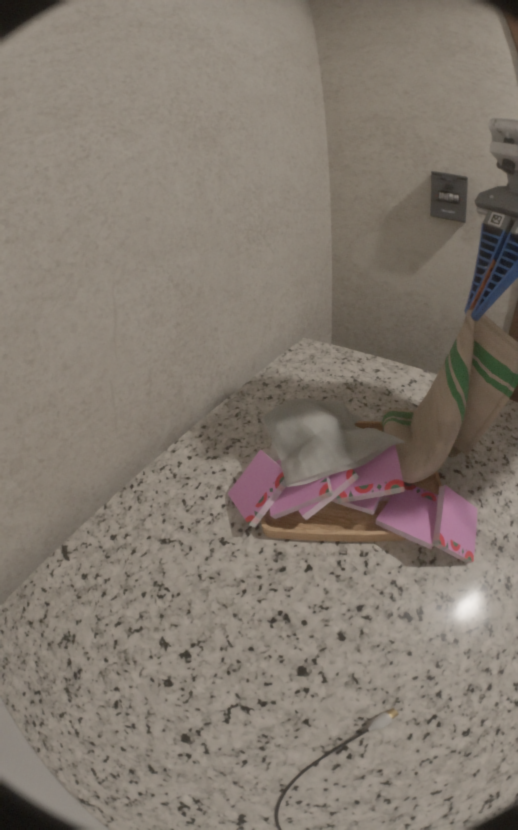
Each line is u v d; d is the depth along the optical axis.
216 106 0.316
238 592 0.291
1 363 0.240
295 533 0.328
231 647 0.241
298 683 0.206
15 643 0.196
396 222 0.660
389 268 0.757
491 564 0.268
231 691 0.201
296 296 0.743
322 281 0.837
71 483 0.368
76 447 0.365
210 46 0.219
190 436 0.498
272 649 0.238
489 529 0.305
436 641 0.216
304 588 0.291
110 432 0.412
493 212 0.225
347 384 0.580
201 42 0.203
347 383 0.583
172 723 0.166
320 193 0.669
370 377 0.594
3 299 0.218
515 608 0.214
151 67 0.191
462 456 0.409
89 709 0.159
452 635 0.216
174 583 0.300
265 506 0.332
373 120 0.492
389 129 0.490
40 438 0.311
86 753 0.108
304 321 0.821
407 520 0.310
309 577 0.301
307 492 0.318
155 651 0.232
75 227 0.259
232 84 0.307
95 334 0.344
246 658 0.231
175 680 0.207
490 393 0.297
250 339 0.641
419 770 0.099
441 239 0.616
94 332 0.341
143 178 0.301
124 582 0.297
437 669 0.191
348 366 0.632
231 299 0.549
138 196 0.310
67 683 0.178
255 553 0.330
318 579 0.297
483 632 0.207
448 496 0.304
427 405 0.362
